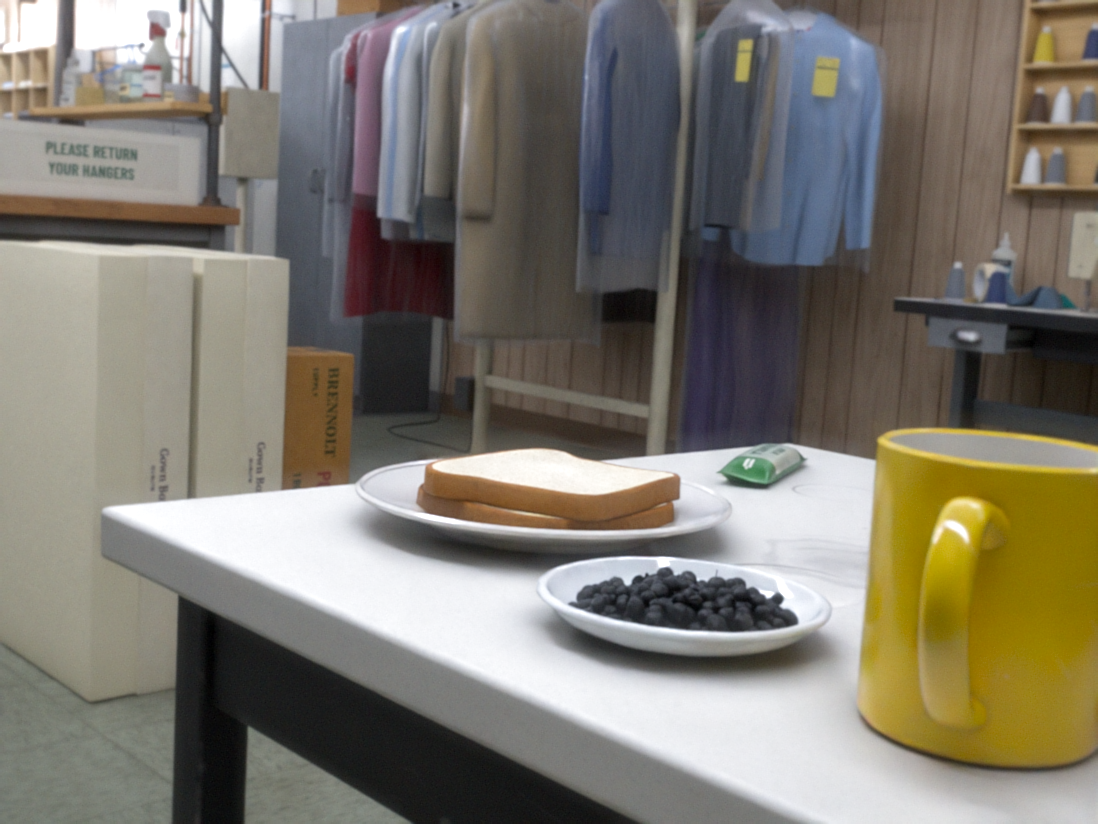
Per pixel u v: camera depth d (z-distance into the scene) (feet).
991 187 14.487
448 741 1.891
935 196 14.981
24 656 8.918
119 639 8.282
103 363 7.982
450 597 1.963
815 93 13.987
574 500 2.224
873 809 1.315
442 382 21.502
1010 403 13.462
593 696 1.584
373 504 2.262
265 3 24.168
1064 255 13.924
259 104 17.713
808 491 2.980
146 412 8.190
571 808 1.712
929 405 15.137
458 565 2.149
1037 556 1.396
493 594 1.994
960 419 13.566
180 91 10.392
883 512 1.499
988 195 14.516
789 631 1.702
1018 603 1.403
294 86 21.842
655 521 2.362
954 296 13.229
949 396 14.951
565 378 19.430
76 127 9.631
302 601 1.933
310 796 7.106
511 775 1.795
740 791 1.356
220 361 8.484
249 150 17.706
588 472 2.453
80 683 8.292
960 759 1.440
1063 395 13.991
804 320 16.336
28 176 9.453
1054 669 1.416
